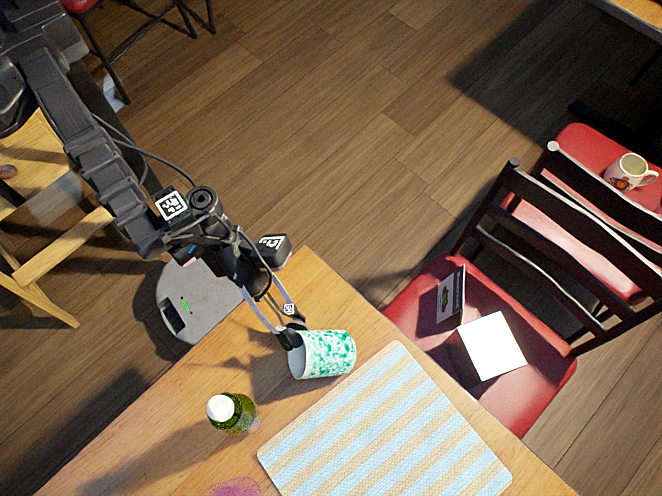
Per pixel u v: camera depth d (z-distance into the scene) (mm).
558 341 1157
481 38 2160
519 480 806
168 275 1572
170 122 2004
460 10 2228
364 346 896
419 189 1867
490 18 2206
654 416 1537
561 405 1554
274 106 2029
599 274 1222
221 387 871
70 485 812
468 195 1854
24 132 1134
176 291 1551
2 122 689
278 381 873
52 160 1323
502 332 1009
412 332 1164
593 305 1680
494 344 1000
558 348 1148
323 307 926
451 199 1848
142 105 2040
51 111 676
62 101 683
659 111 1708
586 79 2063
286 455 821
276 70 2104
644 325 1650
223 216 683
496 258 1752
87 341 1654
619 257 896
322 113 2012
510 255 1092
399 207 1838
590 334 1641
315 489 801
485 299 1194
